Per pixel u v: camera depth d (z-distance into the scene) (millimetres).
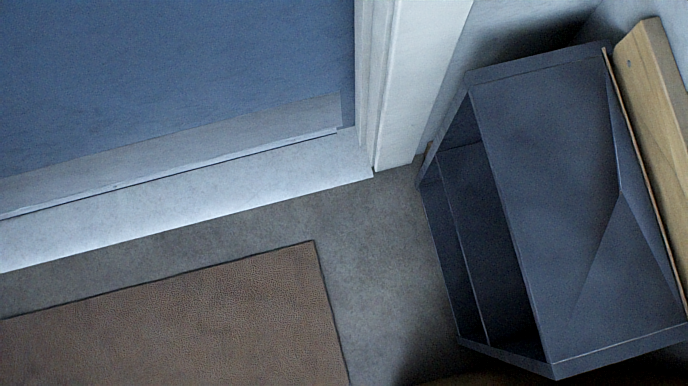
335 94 1021
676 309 610
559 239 618
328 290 1201
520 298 892
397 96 797
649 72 594
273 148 1224
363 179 1234
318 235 1216
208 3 642
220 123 1010
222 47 750
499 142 631
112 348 1171
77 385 1160
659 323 607
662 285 613
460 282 1152
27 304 1185
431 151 953
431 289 1204
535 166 628
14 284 1191
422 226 1222
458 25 621
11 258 1193
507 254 901
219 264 1201
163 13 636
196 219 1215
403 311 1197
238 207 1219
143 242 1208
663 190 624
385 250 1214
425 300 1201
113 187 1179
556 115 637
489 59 790
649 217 623
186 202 1216
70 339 1172
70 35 626
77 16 595
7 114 761
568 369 599
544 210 622
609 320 607
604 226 621
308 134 1193
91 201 1213
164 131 979
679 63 576
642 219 622
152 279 1198
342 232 1218
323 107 1070
